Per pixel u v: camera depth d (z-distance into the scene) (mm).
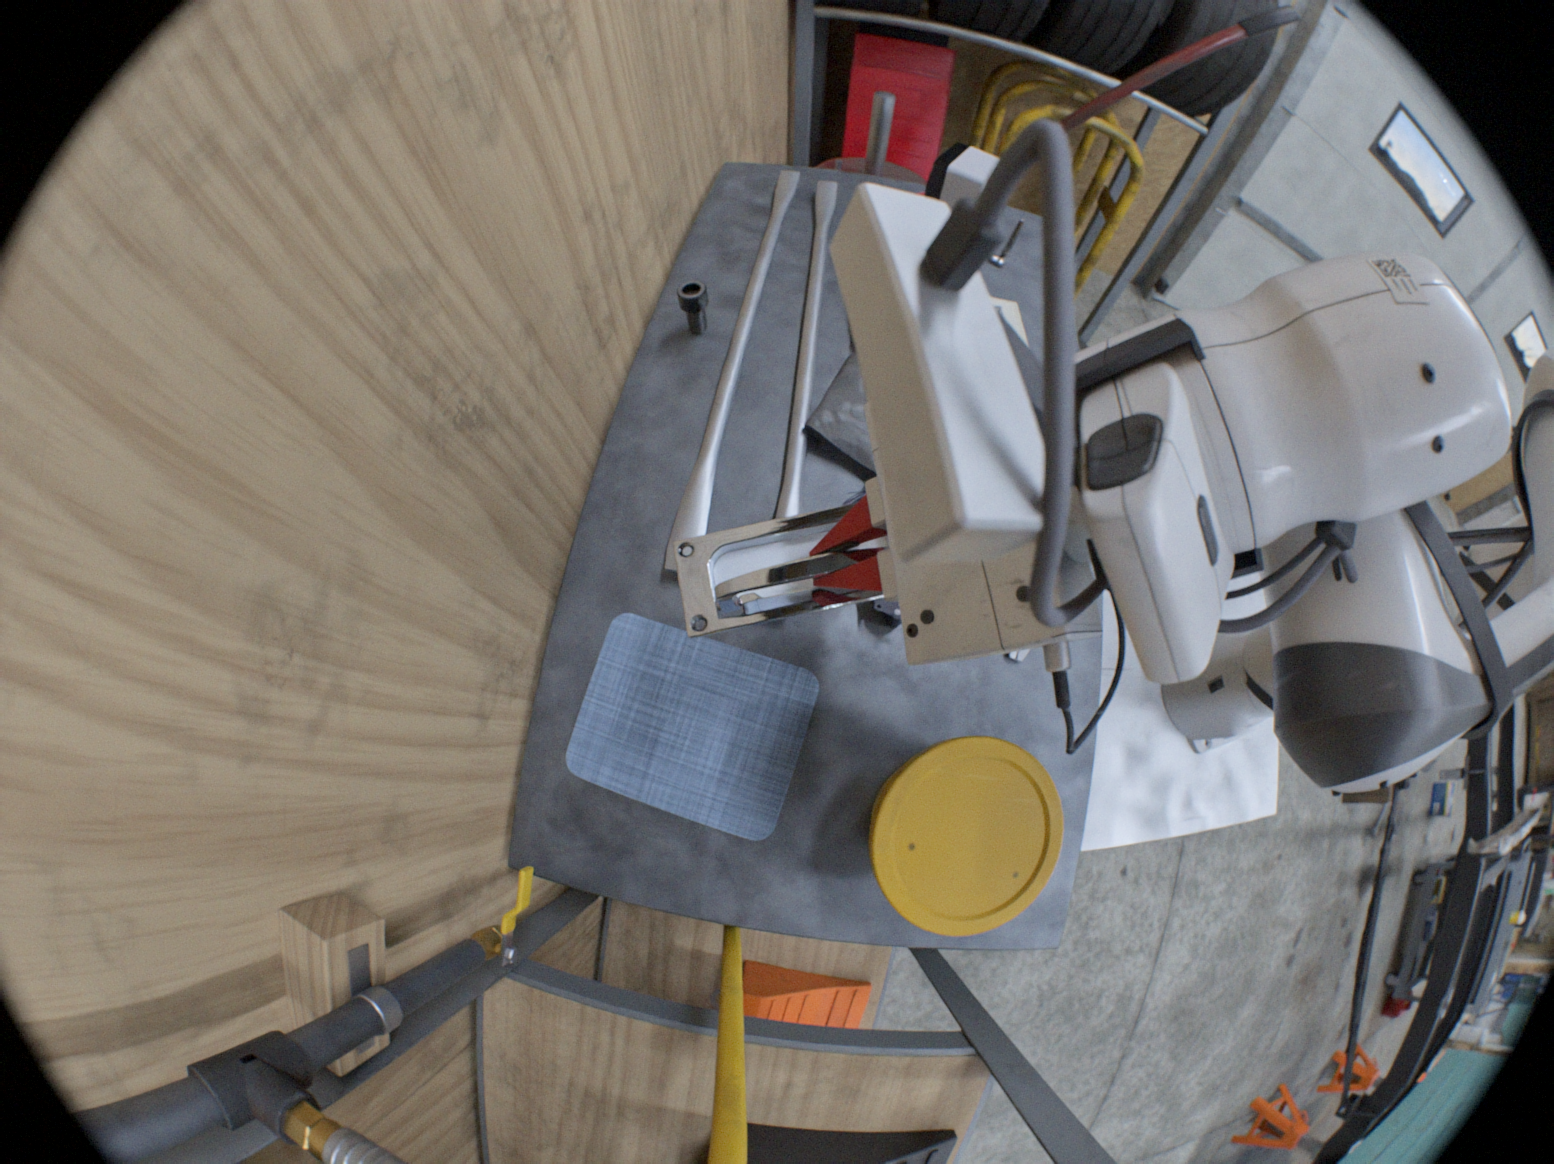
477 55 137
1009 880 300
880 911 381
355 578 212
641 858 393
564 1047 318
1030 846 305
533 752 412
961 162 371
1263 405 94
